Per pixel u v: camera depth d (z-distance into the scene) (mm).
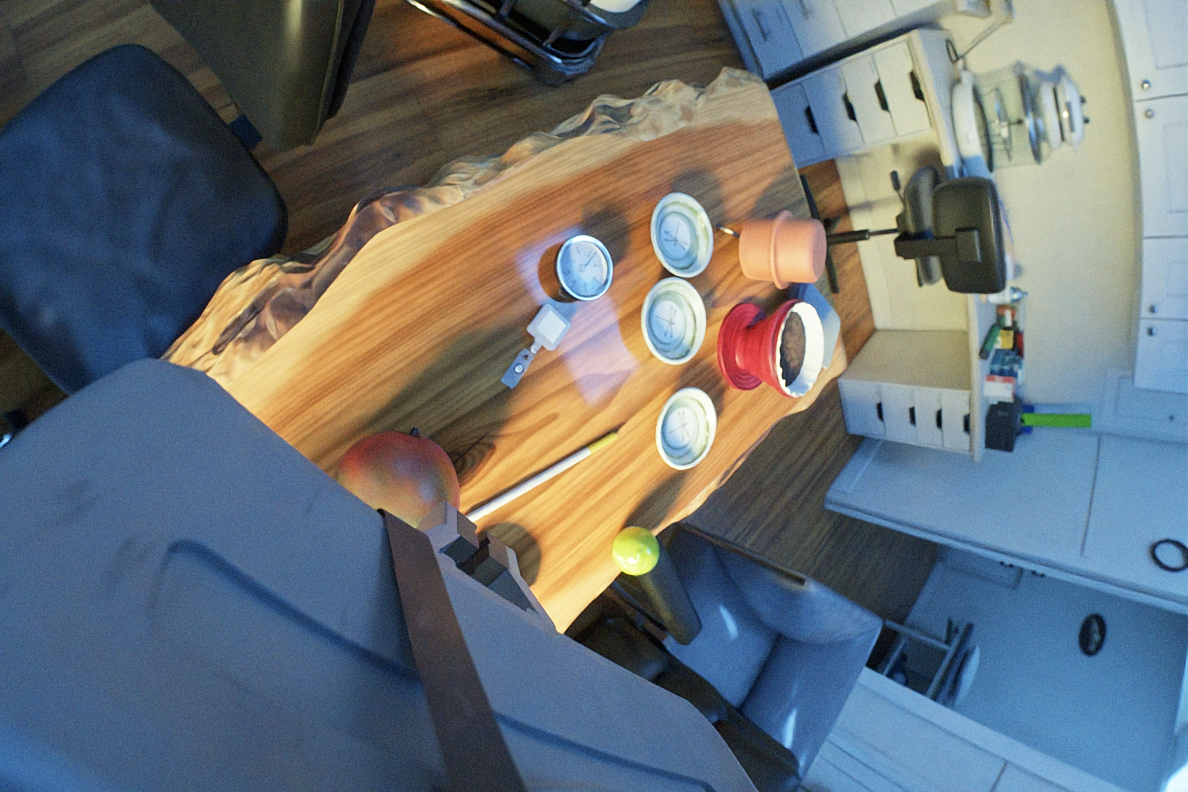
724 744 126
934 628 3308
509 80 1126
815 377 532
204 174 478
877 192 1932
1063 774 702
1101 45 830
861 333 2262
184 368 69
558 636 113
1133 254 1086
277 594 54
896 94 1209
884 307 2239
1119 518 1154
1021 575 3159
